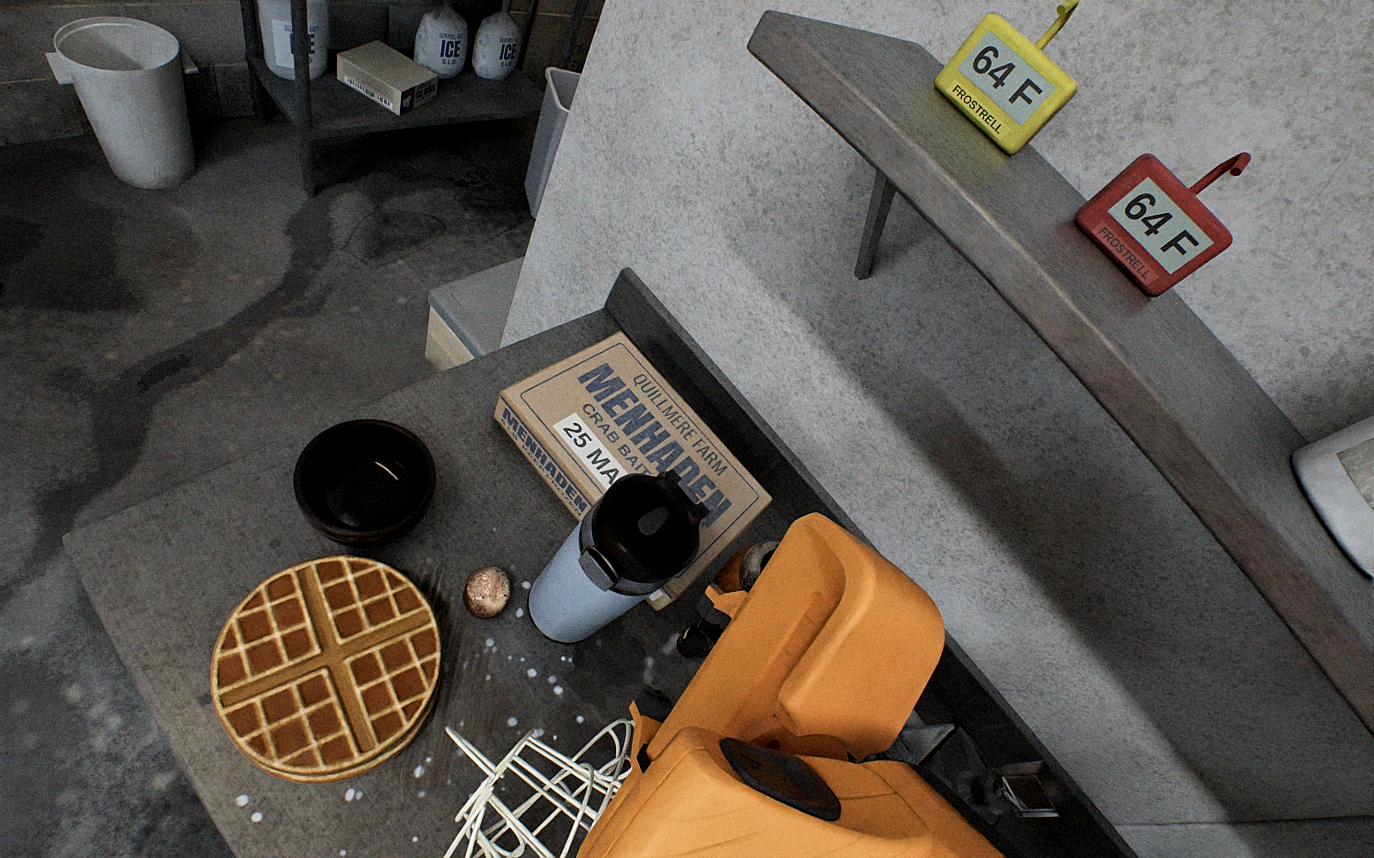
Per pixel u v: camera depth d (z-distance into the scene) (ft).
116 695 2.996
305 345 4.791
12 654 2.833
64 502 3.353
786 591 0.741
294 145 5.911
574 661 1.760
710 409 2.482
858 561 0.640
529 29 7.412
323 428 1.781
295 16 4.141
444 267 5.971
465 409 2.061
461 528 1.825
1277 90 0.989
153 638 1.284
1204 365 1.004
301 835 1.221
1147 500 1.504
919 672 0.636
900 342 1.828
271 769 1.217
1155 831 1.907
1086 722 1.932
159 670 1.256
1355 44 0.880
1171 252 0.983
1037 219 0.936
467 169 6.969
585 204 2.528
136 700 3.034
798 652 0.670
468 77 6.643
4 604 2.927
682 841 0.359
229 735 1.173
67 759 2.728
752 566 1.823
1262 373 1.206
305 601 1.396
